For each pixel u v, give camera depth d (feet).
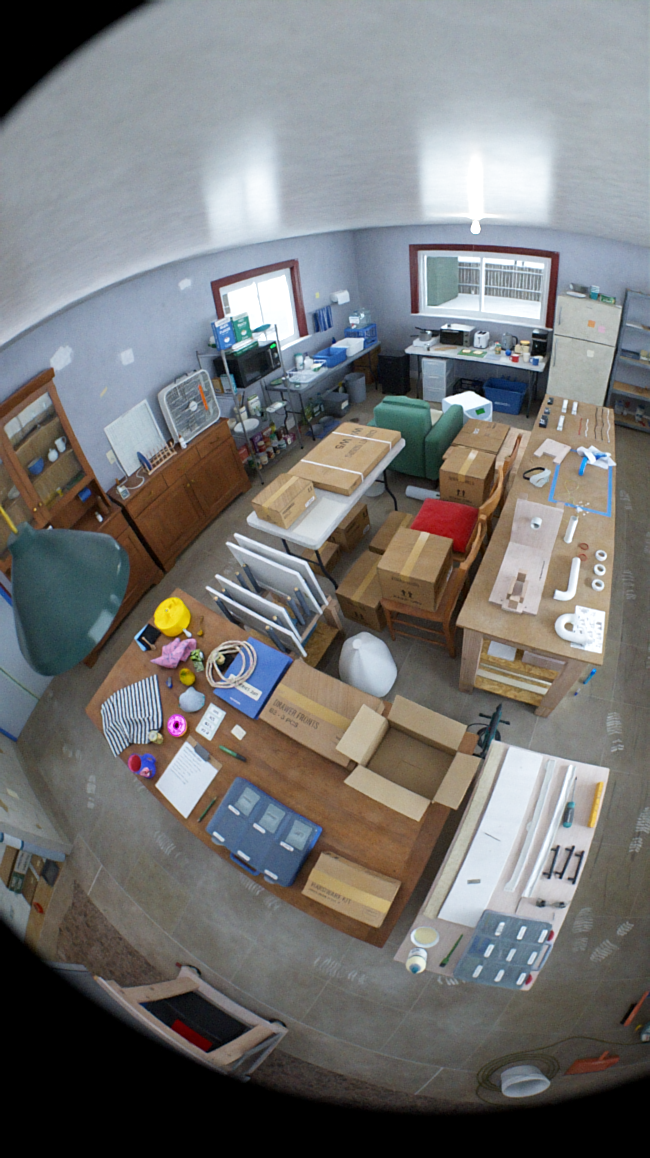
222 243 5.746
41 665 1.201
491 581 5.574
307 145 1.112
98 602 1.562
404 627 8.137
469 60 0.433
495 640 5.162
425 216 7.670
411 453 10.854
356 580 7.858
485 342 14.823
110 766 4.758
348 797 3.535
